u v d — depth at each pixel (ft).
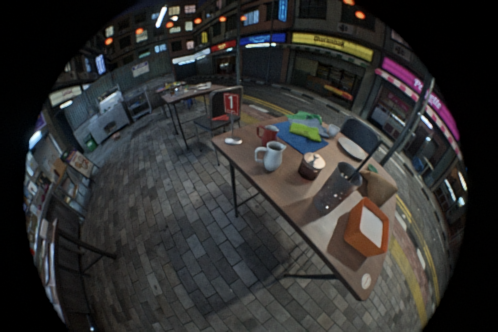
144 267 2.614
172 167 4.766
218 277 2.718
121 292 1.976
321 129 1.870
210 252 3.065
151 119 8.483
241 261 2.969
